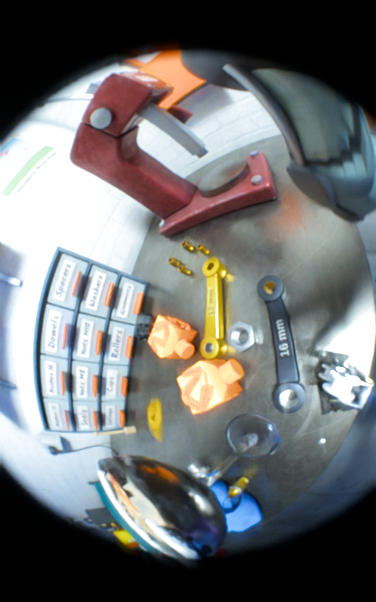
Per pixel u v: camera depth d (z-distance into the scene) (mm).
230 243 215
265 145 218
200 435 156
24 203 142
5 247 131
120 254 442
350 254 97
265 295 140
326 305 111
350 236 97
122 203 415
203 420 162
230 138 282
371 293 77
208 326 181
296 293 136
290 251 149
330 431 66
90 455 266
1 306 141
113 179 197
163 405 218
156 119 92
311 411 90
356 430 273
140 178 203
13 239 150
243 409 136
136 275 436
